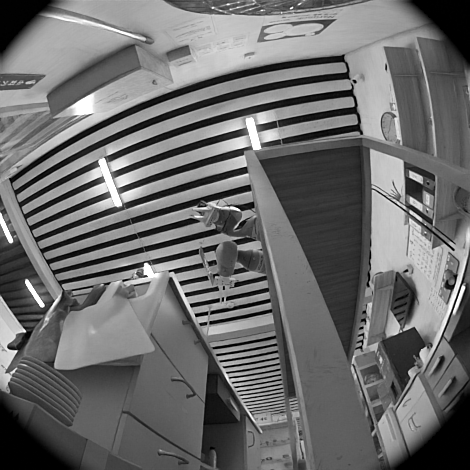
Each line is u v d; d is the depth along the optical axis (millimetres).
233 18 806
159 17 618
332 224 793
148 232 2982
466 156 979
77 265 3220
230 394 1280
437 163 343
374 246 2887
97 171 2602
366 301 3186
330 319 133
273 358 3984
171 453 467
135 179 2653
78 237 3024
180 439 593
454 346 822
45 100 890
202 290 3341
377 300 2590
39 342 588
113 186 2656
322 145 662
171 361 754
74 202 2758
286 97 2283
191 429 687
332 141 656
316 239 816
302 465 1035
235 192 2771
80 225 2904
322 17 893
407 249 2029
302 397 94
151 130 2429
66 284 3324
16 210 2692
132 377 543
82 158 2529
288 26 1021
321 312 139
